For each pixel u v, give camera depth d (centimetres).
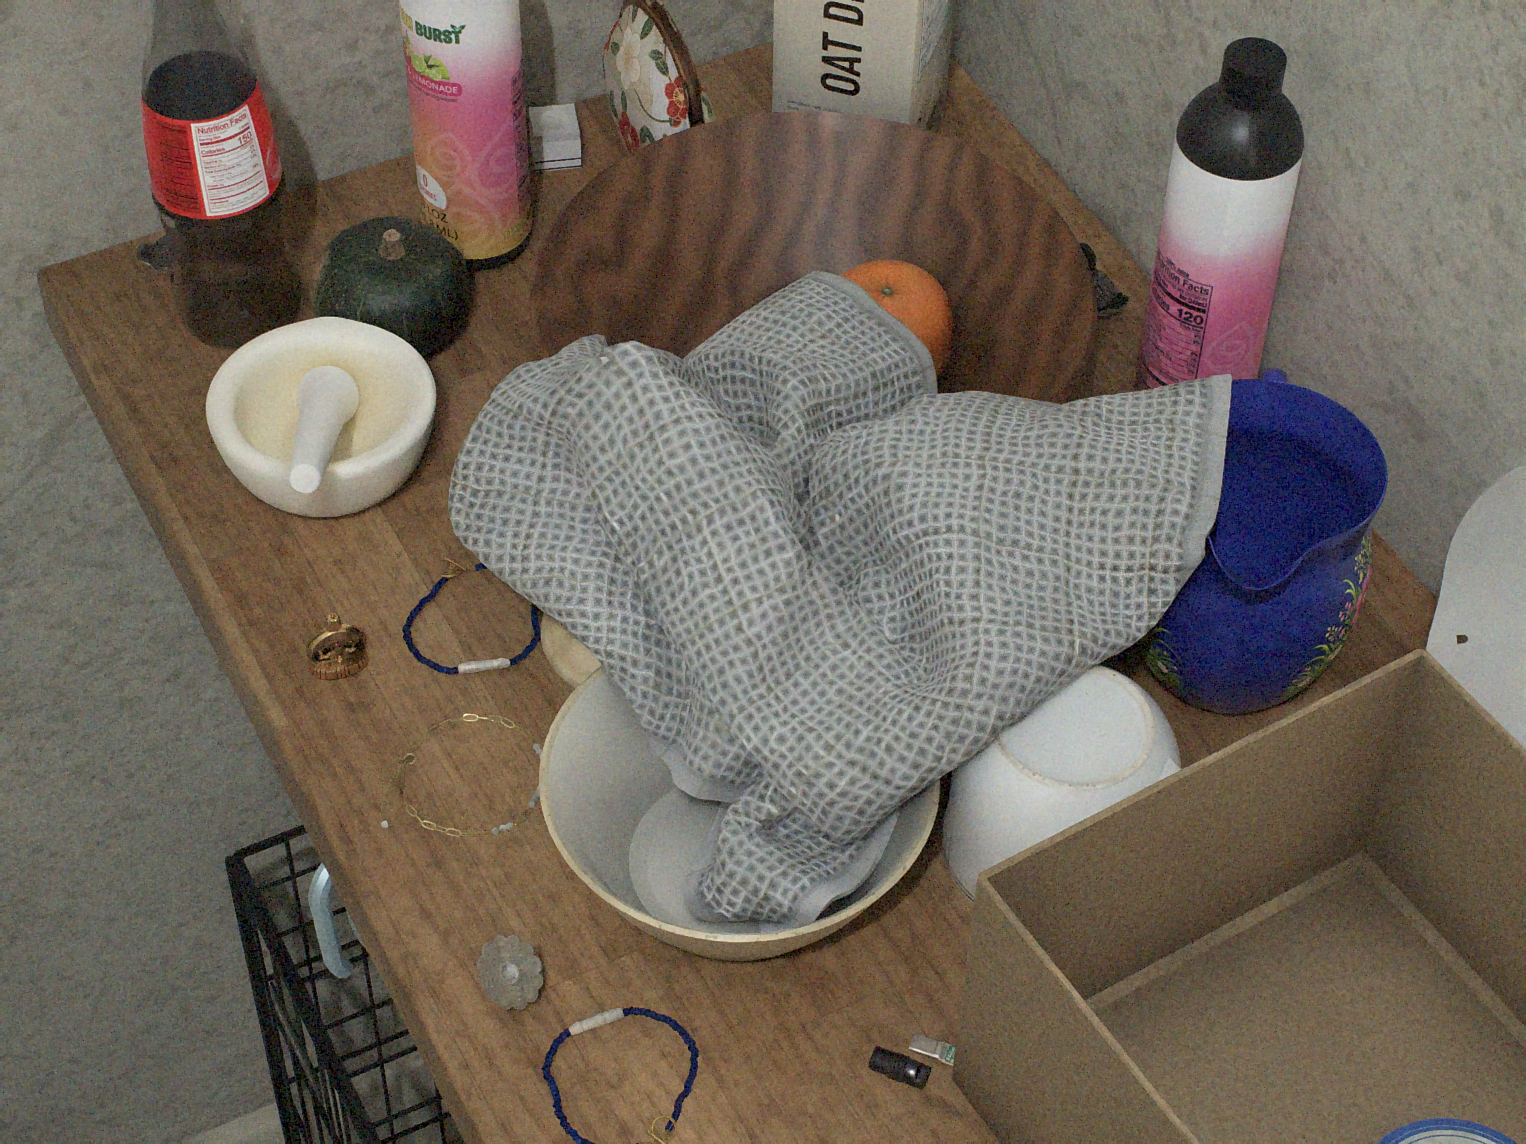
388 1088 196.7
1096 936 103.4
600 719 109.5
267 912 159.3
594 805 108.9
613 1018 106.1
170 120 120.3
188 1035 183.5
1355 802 108.1
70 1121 183.7
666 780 112.2
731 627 106.2
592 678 109.0
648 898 109.1
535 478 110.5
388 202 137.5
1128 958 106.2
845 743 104.8
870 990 107.6
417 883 110.5
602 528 108.8
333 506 121.0
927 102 137.0
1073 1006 92.5
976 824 106.9
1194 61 125.3
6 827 160.8
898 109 133.8
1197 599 110.0
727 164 131.1
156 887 171.2
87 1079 181.4
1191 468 109.3
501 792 113.6
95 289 132.9
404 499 124.2
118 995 176.9
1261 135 113.6
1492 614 112.8
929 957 108.7
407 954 108.3
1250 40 113.4
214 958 179.0
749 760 108.9
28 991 172.2
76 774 160.6
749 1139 103.2
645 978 107.8
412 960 108.1
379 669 117.7
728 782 109.3
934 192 130.6
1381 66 112.5
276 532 122.8
